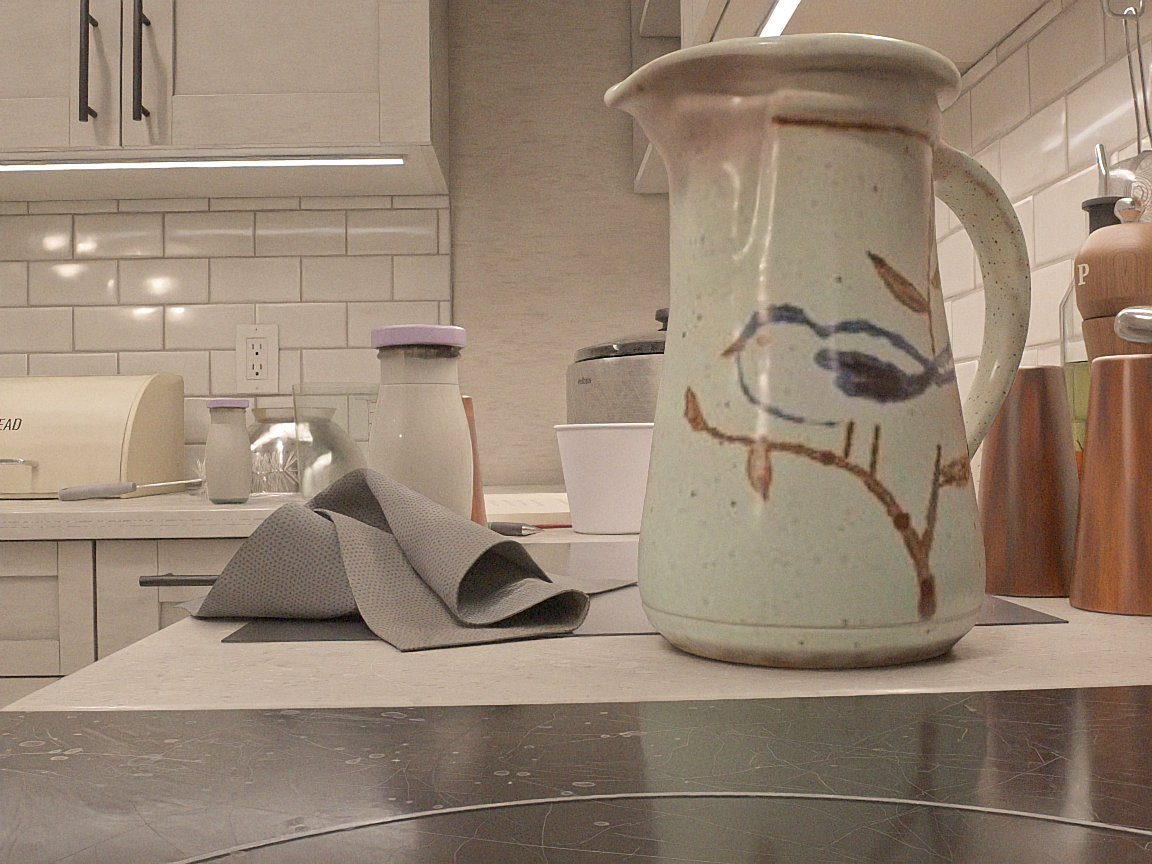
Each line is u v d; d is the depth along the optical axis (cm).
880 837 18.1
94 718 26.9
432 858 17.6
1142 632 36.5
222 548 125.1
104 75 153.0
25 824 19.1
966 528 32.7
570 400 151.0
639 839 18.3
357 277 186.0
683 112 32.9
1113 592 40.4
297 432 158.9
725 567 31.8
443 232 186.6
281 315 185.4
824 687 29.5
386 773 22.2
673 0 171.4
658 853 17.6
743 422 32.1
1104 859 16.8
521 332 187.7
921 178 33.5
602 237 188.4
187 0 154.3
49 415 156.9
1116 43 93.0
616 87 34.3
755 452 31.8
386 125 154.3
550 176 188.2
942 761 22.4
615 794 20.7
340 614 41.0
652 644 36.3
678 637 33.8
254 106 153.7
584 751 23.7
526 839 18.4
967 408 39.5
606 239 188.4
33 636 125.0
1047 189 106.9
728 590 31.8
